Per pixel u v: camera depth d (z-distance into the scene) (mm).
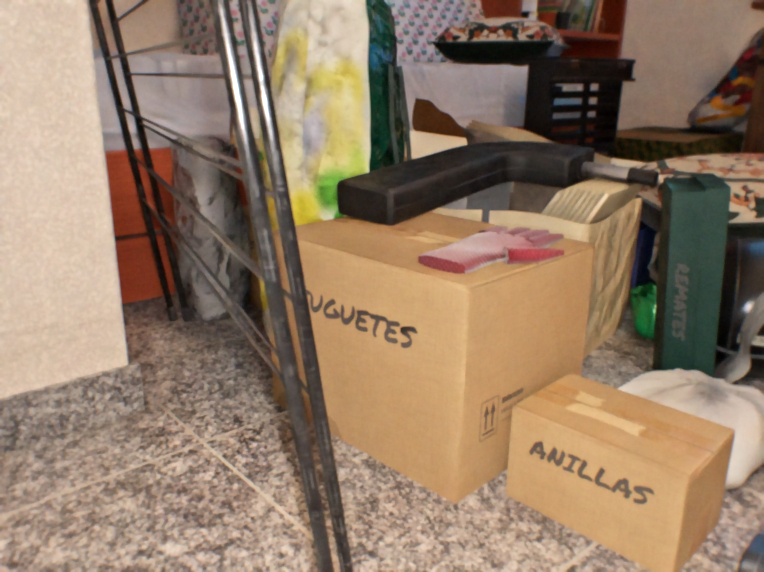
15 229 833
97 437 919
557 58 1942
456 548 711
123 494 795
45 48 809
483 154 1178
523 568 683
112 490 803
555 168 1157
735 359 1025
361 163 1105
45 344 889
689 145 2822
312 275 890
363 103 1088
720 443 693
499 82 2109
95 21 1154
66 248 878
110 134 1363
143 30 2233
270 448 896
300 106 1094
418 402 793
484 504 784
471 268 744
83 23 830
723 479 728
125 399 970
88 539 718
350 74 1074
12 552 698
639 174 1113
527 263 792
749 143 2719
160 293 1469
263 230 446
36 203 842
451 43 2361
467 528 742
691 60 3165
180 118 1457
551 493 753
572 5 3245
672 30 3206
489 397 785
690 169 1376
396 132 1165
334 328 880
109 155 1347
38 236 852
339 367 889
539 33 2252
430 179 1031
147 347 1223
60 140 843
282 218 476
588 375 1129
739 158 1389
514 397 827
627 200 1188
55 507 771
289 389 490
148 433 930
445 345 743
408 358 790
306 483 520
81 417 933
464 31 2341
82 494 795
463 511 771
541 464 754
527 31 2267
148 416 977
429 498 794
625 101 3449
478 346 744
